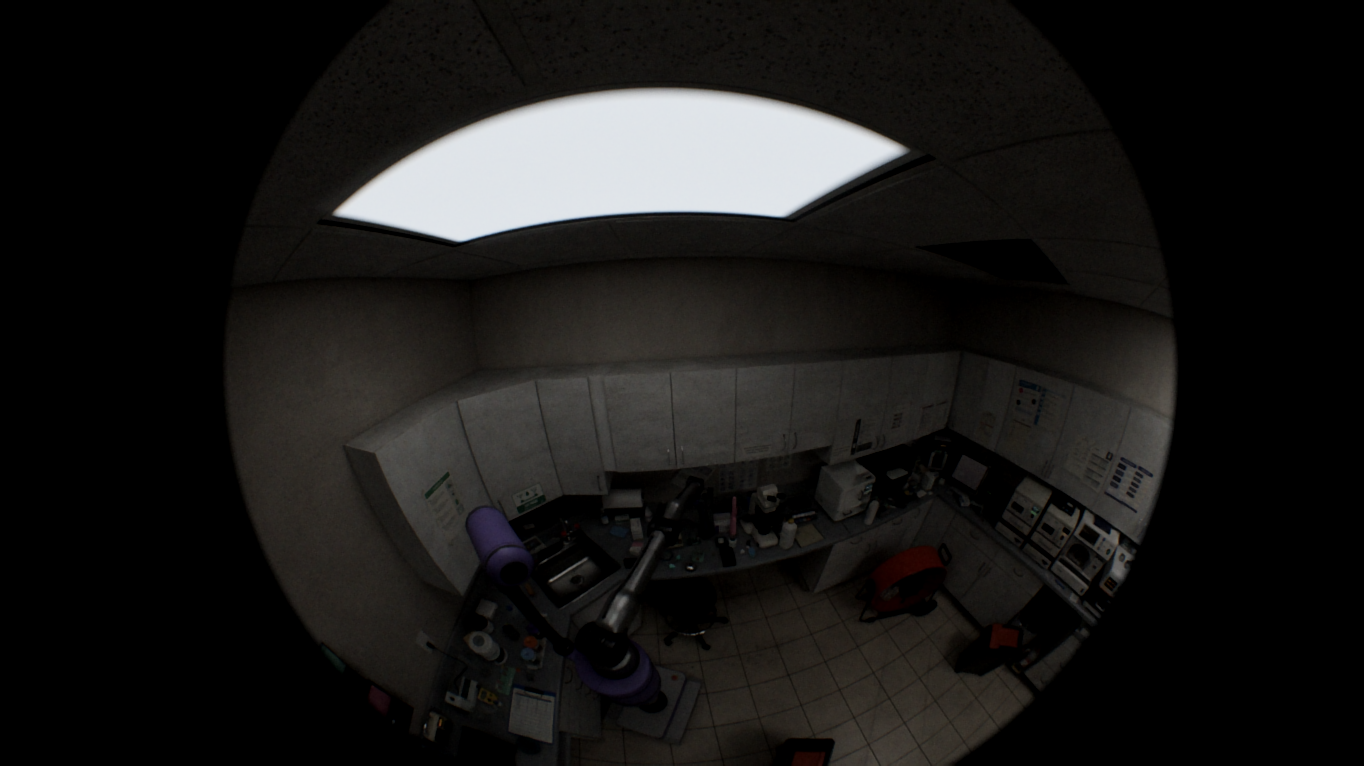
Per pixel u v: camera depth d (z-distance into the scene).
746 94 0.238
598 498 1.840
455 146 0.215
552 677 0.559
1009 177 0.194
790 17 0.096
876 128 0.257
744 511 1.910
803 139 0.336
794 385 1.507
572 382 1.319
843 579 1.716
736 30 0.123
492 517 0.515
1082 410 0.517
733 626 1.551
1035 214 0.240
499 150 0.276
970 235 0.559
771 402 1.507
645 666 0.569
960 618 0.883
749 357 1.678
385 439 0.513
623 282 1.561
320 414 0.289
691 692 0.901
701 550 1.546
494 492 1.085
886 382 1.624
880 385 1.619
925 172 0.321
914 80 0.125
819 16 0.087
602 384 1.365
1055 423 0.754
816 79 0.180
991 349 1.585
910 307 1.910
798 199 0.626
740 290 1.675
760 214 0.783
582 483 1.446
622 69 0.172
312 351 0.267
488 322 1.463
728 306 1.685
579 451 1.401
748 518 1.706
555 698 0.444
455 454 0.879
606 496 1.698
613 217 0.750
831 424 1.612
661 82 0.213
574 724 0.393
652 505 1.891
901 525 1.672
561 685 0.536
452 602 0.658
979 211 0.377
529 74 0.143
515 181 0.397
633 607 0.675
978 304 1.689
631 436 1.427
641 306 1.607
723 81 0.208
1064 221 0.173
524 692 0.412
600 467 1.440
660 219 0.796
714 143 0.372
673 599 1.382
